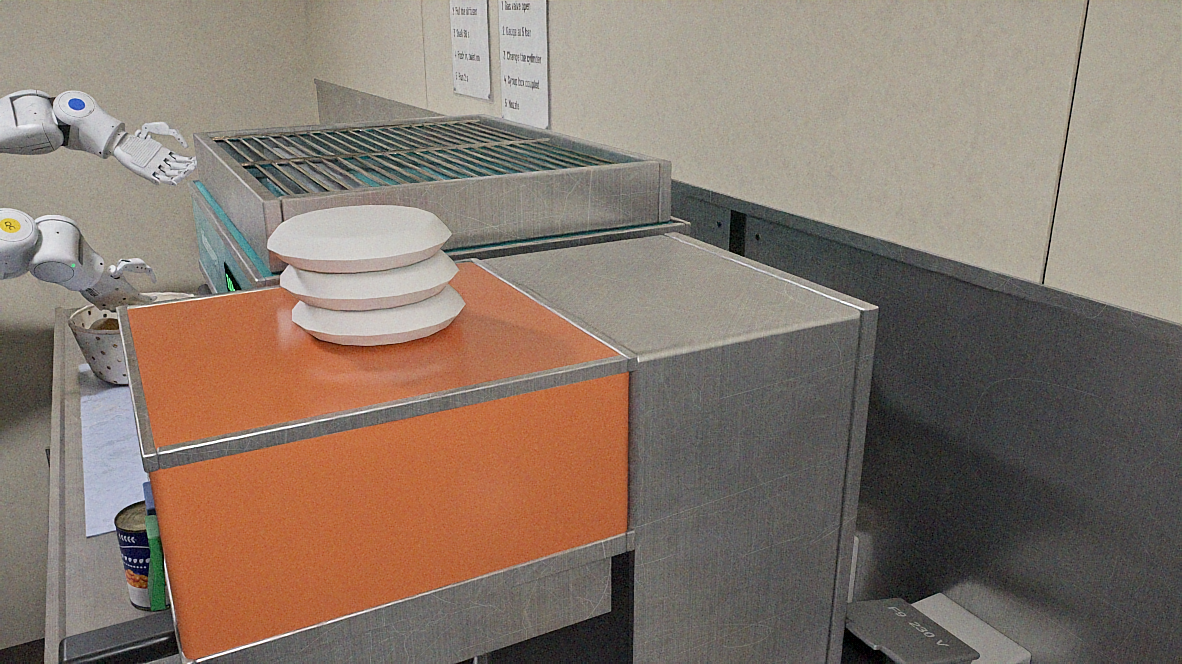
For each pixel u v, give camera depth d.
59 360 1.848
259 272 0.627
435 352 0.481
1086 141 0.549
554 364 0.464
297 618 0.428
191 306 0.558
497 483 0.458
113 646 0.494
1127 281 0.541
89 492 1.349
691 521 0.529
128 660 0.496
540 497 0.473
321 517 0.419
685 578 0.540
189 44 2.188
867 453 0.760
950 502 0.689
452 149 0.863
